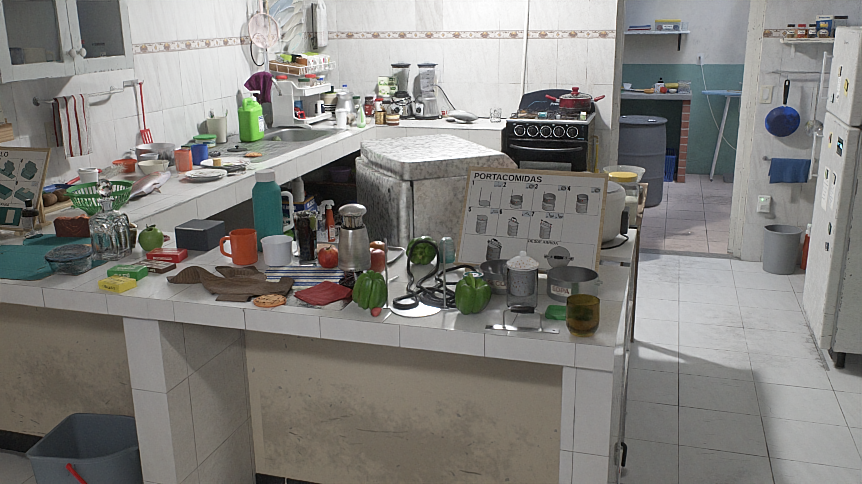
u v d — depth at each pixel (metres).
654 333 4.176
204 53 4.600
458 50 5.533
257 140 4.702
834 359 3.842
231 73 4.895
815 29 4.814
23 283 2.279
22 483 2.920
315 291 2.165
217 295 2.160
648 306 4.552
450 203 3.840
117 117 3.915
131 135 4.026
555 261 2.261
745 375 3.689
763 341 4.058
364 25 5.682
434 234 3.851
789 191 5.150
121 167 3.767
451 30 5.510
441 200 3.819
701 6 7.676
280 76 5.158
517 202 2.335
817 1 4.816
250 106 4.655
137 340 2.248
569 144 4.993
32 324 2.939
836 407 3.386
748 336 4.122
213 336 2.490
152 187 3.373
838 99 3.677
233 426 2.647
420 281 2.224
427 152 3.952
